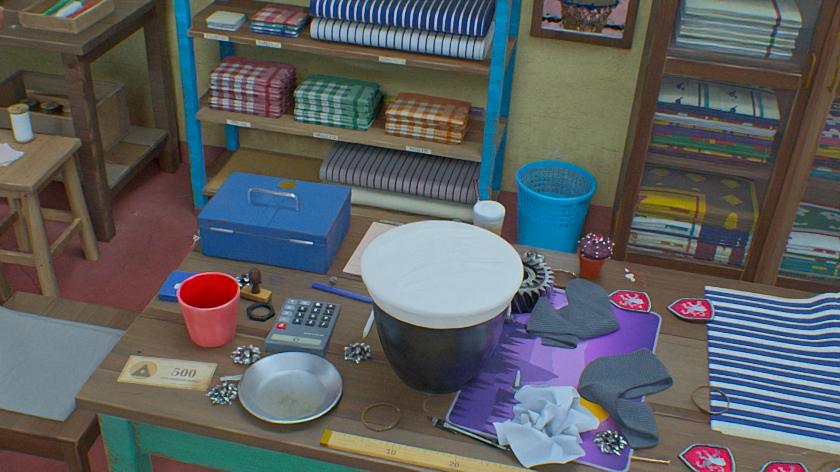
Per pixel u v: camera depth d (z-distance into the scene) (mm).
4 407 1827
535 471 1343
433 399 1474
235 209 1766
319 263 1741
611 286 1767
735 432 1440
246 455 1468
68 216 2964
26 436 1791
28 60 3557
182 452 1501
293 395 1463
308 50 2860
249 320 1622
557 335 1612
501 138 3074
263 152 3507
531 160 3299
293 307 1634
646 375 1531
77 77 2803
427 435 1406
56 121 3074
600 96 3109
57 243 2819
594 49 3026
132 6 3032
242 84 3044
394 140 2990
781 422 1461
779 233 2790
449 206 3113
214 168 3382
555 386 1414
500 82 2773
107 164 3206
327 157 3185
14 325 2038
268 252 1750
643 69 2757
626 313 1692
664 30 2538
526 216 3113
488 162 2930
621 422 1419
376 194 3155
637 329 1653
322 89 3031
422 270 1354
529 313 1677
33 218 2662
